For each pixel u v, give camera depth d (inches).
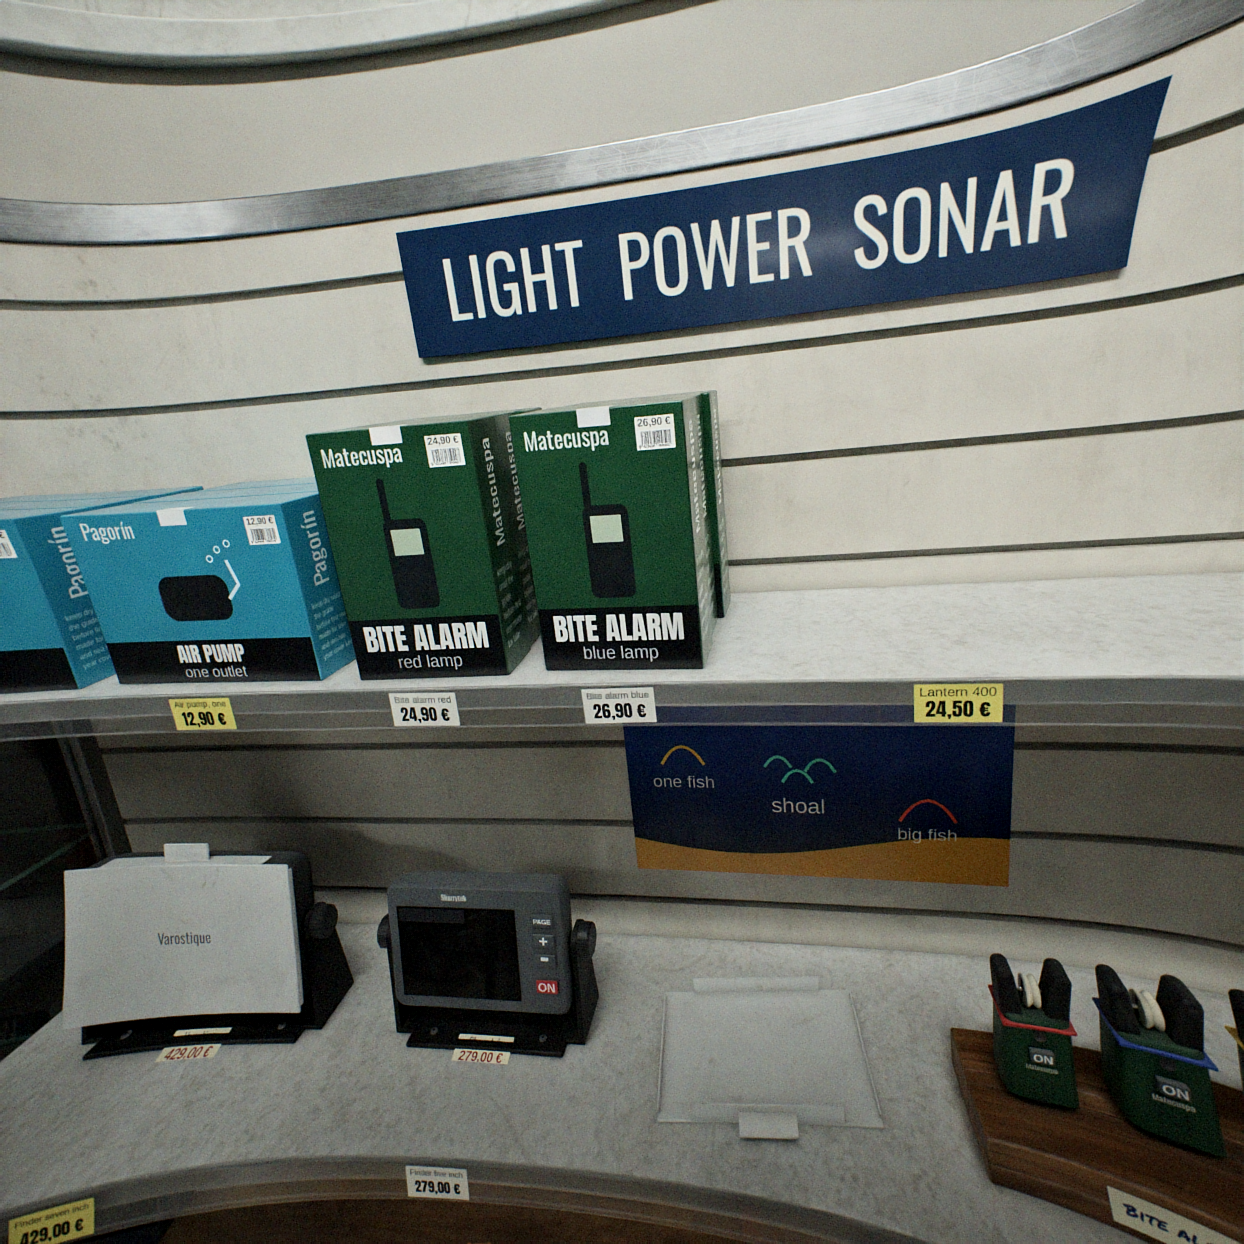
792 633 24.18
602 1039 29.72
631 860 33.82
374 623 23.35
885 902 32.02
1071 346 24.72
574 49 25.95
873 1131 25.57
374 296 28.47
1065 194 23.35
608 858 34.02
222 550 23.72
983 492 26.50
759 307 25.77
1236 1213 23.26
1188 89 22.72
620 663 22.50
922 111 23.52
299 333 29.44
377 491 22.03
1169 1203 23.22
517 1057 29.39
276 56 27.40
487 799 34.30
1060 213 23.49
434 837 35.48
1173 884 29.44
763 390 26.84
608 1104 27.18
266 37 27.22
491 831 34.78
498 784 33.95
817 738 30.35
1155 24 22.38
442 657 23.31
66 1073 32.91
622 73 25.87
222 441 31.42
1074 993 30.03
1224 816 28.34
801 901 32.78
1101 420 25.19
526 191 26.24
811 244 24.92
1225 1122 24.99
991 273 24.24
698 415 23.26
